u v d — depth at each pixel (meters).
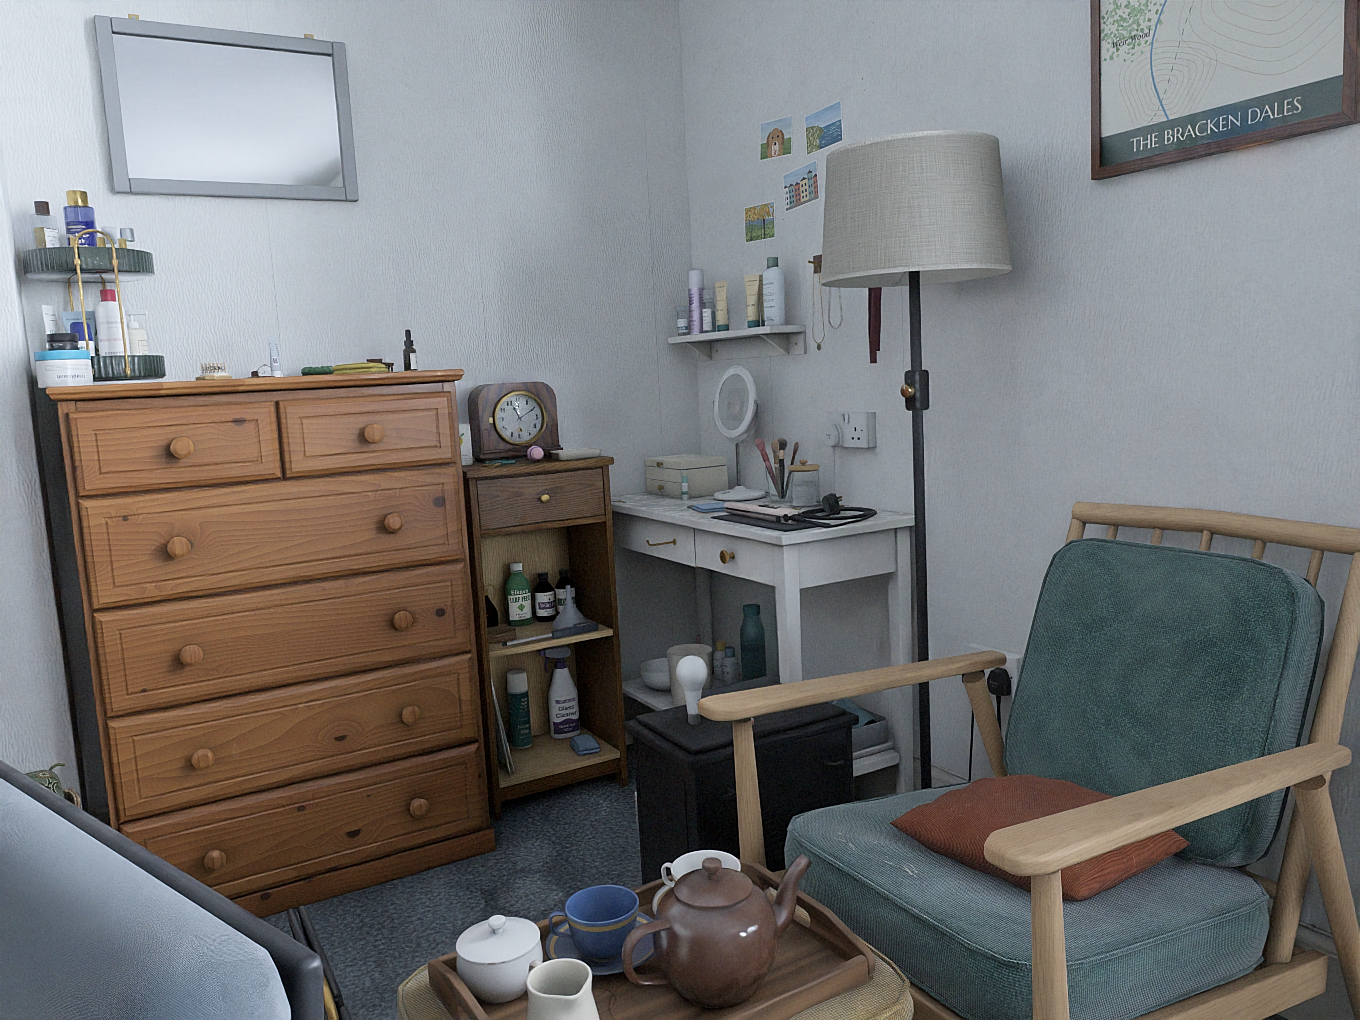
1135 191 1.773
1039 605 1.794
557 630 2.649
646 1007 1.107
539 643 2.610
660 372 3.054
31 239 2.243
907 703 2.368
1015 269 2.018
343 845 2.236
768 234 2.722
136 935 0.285
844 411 2.525
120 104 2.293
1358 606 1.435
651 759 1.855
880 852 1.455
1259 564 1.493
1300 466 1.578
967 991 1.221
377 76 2.580
